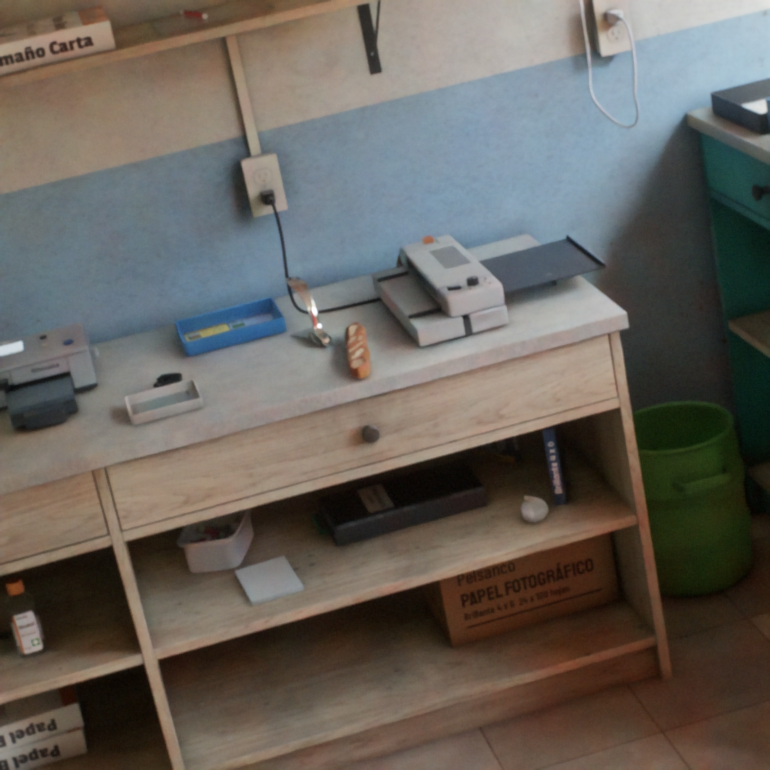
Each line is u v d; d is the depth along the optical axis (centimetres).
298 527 366.2
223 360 345.5
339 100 366.0
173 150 361.7
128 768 344.0
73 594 357.4
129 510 319.9
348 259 376.5
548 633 360.7
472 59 369.5
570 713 350.9
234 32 331.4
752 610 373.6
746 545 384.9
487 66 370.7
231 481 322.4
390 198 374.5
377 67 365.4
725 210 387.9
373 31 363.0
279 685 362.0
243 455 321.4
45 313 366.0
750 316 395.4
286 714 351.2
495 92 372.7
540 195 381.7
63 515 317.5
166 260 368.2
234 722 352.1
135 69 355.2
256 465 322.6
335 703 351.5
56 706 349.7
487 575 359.3
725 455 374.7
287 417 319.5
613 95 378.5
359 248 376.3
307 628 381.7
